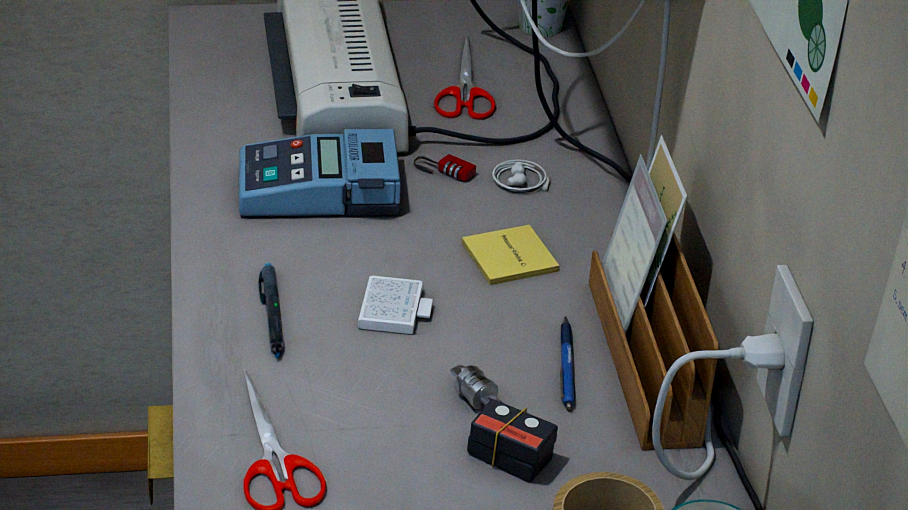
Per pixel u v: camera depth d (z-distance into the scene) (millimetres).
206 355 1708
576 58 2200
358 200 1889
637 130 1972
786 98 1464
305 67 2025
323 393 1672
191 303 1771
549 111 1997
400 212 1915
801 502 1467
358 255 1849
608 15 2090
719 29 1645
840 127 1342
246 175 1900
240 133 2025
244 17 2242
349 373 1697
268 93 2098
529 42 2226
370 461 1600
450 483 1583
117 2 2266
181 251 1840
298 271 1822
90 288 2515
